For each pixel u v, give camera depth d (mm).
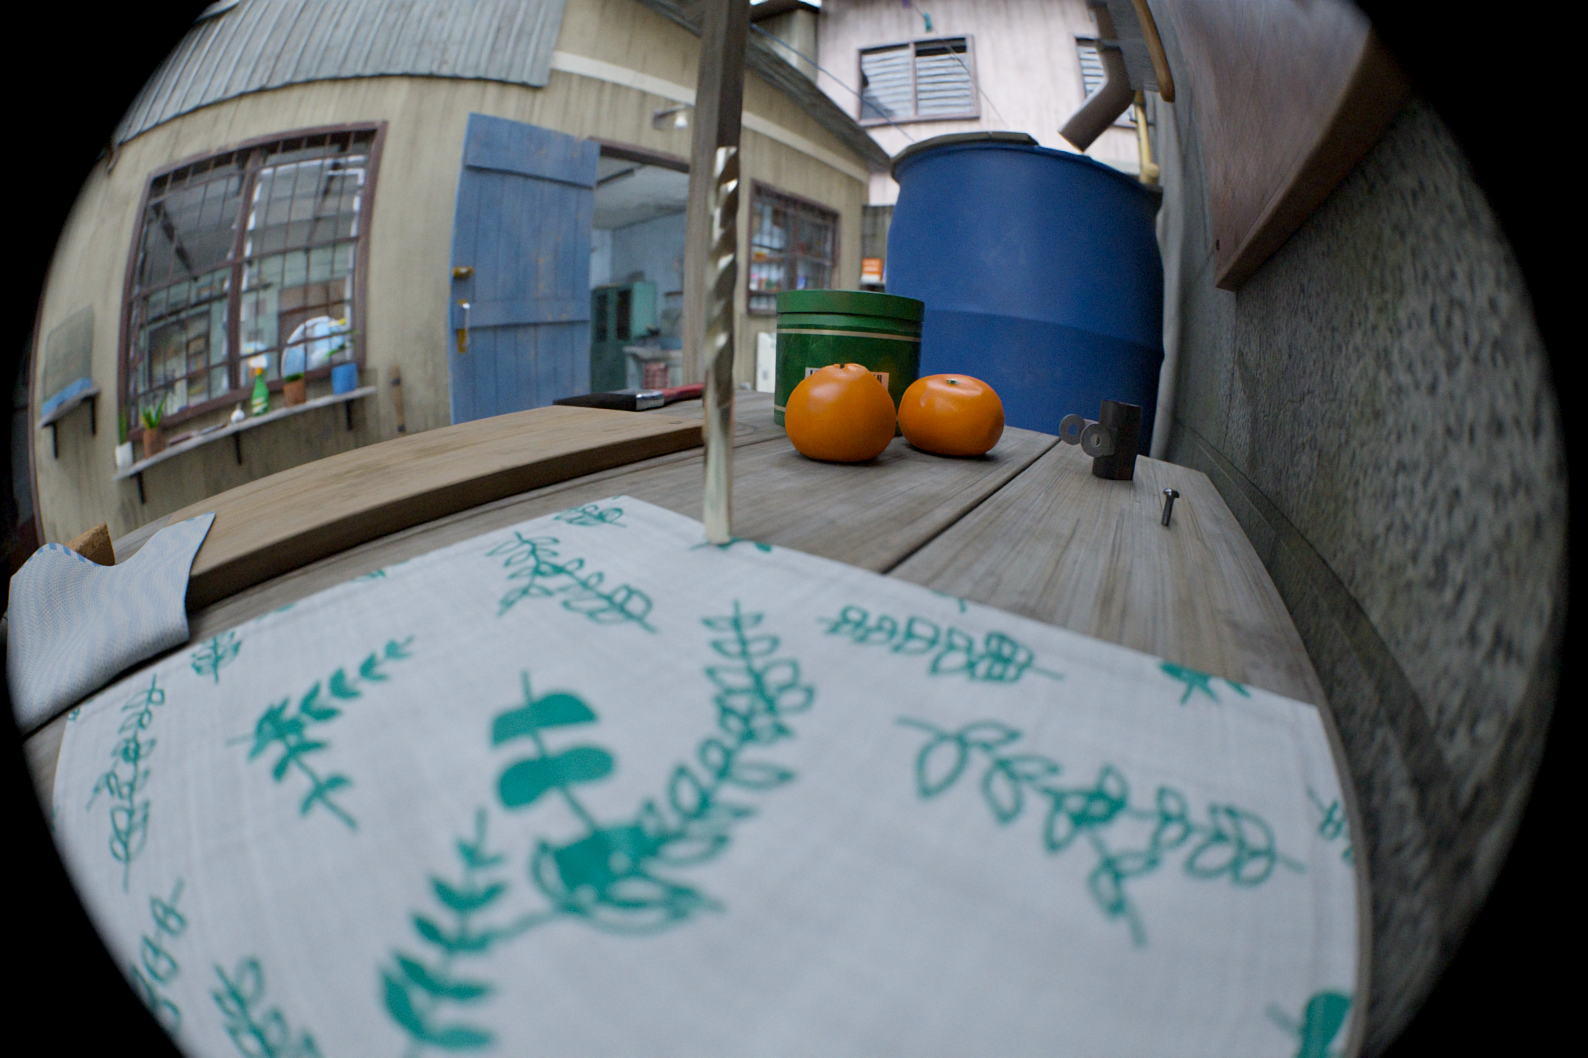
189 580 94
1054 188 589
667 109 2219
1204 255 411
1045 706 97
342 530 154
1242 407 261
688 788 78
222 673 76
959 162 656
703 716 95
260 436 1270
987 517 213
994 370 721
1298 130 60
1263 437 207
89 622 54
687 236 764
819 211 3798
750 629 124
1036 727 91
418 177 1457
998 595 146
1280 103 64
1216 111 159
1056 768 80
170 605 78
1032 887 58
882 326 340
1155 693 97
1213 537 206
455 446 262
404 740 77
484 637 113
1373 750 53
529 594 134
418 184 1474
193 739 53
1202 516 240
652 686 102
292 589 124
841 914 57
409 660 100
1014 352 696
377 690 88
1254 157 118
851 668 111
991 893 58
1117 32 187
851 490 240
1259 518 201
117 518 662
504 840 62
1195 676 101
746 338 3462
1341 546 98
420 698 89
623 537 175
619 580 145
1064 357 672
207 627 92
